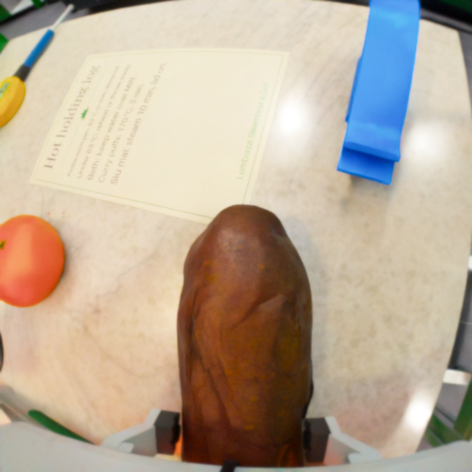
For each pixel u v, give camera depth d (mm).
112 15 266
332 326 157
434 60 173
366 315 154
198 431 112
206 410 111
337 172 174
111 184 210
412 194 161
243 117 196
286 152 185
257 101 196
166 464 82
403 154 166
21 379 198
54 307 202
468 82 933
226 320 112
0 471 56
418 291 149
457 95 164
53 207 222
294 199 177
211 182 191
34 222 182
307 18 205
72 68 259
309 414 149
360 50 188
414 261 153
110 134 221
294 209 176
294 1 212
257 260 117
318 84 190
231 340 112
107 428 173
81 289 199
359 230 164
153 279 188
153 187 201
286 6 213
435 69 171
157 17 245
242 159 189
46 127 247
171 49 227
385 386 142
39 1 1767
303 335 124
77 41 270
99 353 186
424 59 175
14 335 208
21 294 168
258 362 112
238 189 186
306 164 180
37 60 285
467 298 801
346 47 191
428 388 135
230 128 196
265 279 115
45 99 258
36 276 171
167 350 176
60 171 227
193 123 204
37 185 233
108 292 194
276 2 216
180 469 79
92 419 177
